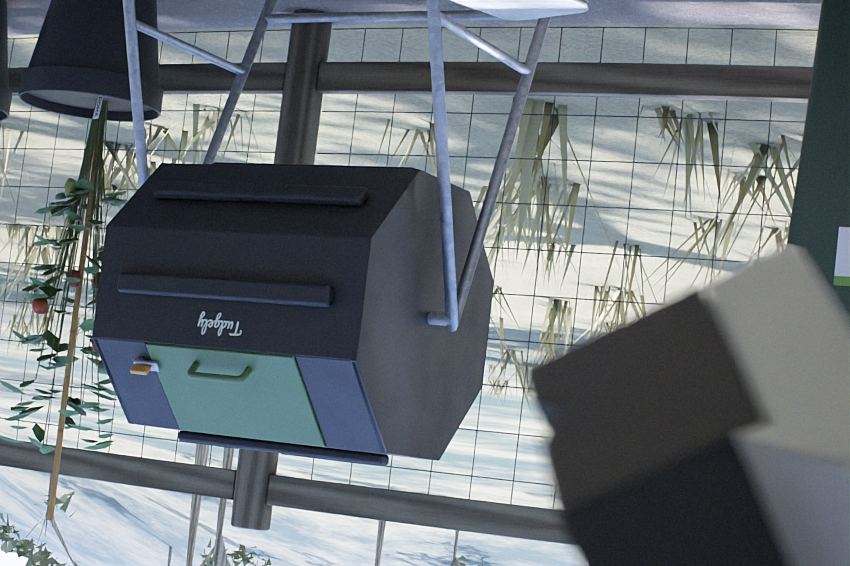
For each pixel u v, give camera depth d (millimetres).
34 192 8281
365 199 3376
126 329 3506
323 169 3520
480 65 4024
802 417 71
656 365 81
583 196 6603
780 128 4980
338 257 3306
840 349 74
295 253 3349
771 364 76
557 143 5640
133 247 3523
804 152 3053
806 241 3023
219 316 3409
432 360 3526
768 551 75
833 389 72
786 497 71
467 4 3227
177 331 3450
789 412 72
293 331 3330
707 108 4854
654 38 4177
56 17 4075
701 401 76
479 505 3893
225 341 3396
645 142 5443
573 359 85
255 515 4132
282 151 4204
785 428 71
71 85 3999
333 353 3285
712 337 80
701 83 3776
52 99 4254
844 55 3045
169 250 3482
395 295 3375
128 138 6480
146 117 4275
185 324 3443
